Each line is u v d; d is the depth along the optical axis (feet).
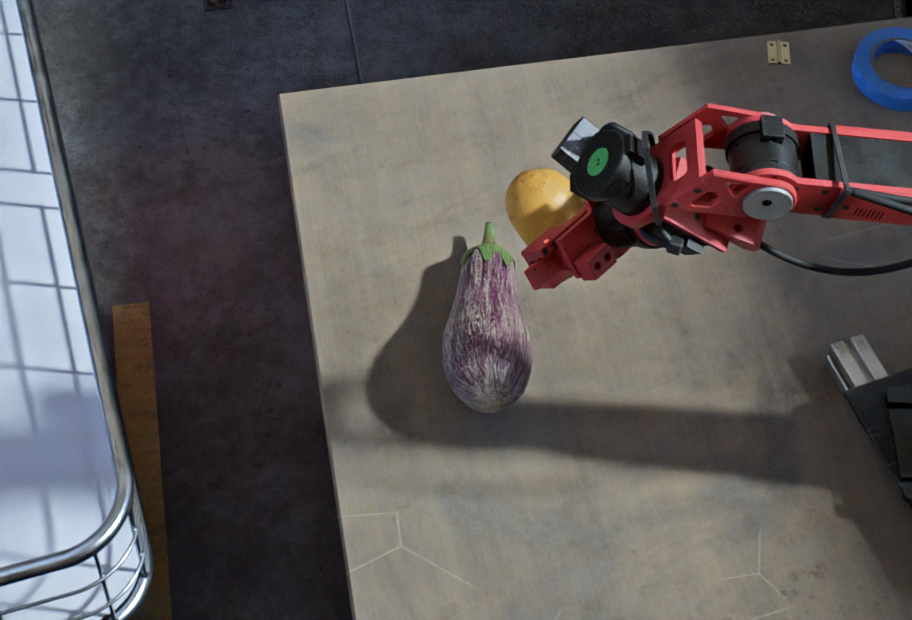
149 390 9.121
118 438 6.091
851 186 4.673
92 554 5.830
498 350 5.955
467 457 6.048
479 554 5.811
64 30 10.798
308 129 7.007
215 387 9.142
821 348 6.357
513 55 10.706
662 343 6.363
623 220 4.901
